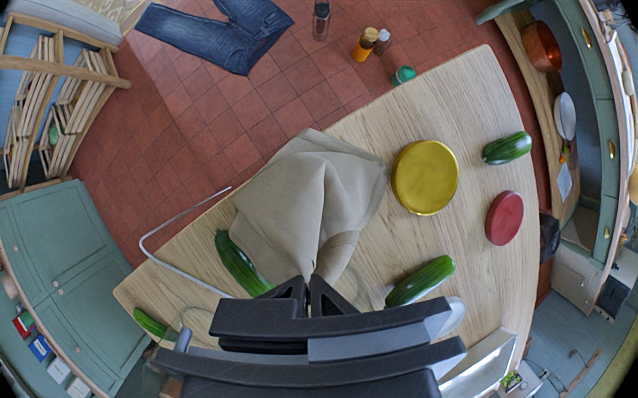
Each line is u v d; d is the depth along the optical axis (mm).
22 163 389
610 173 333
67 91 614
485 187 219
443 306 59
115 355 584
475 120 201
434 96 195
